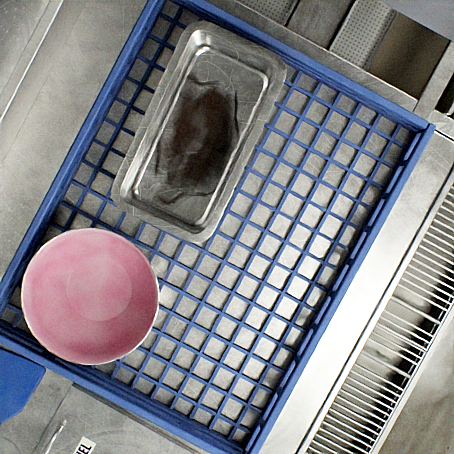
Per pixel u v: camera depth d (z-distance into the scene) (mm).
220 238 1324
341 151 1318
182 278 1327
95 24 1303
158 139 1298
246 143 1202
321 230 1325
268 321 1319
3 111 1190
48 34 1196
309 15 1400
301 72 1296
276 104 1298
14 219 1319
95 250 1294
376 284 1330
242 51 1218
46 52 1232
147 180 1301
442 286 2360
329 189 1321
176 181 1302
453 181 1315
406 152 1290
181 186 1302
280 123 1314
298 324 1333
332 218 1324
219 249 1325
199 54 1291
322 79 1281
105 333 1295
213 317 1331
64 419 1334
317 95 1312
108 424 1336
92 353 1258
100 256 1306
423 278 2358
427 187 1322
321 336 1239
